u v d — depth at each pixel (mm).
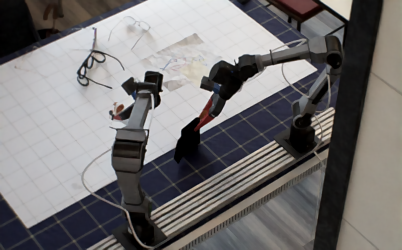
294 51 2545
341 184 1665
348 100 1523
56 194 2672
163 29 3300
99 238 2552
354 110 1521
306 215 3599
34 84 3048
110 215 2618
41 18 4549
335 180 1676
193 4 3425
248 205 2667
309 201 3657
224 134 2890
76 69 3114
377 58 1423
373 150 1548
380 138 1515
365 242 1710
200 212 2598
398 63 1384
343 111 1550
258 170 2742
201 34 3284
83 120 2919
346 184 1655
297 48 2550
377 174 1571
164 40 3251
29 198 2656
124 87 2528
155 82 2464
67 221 2596
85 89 3035
